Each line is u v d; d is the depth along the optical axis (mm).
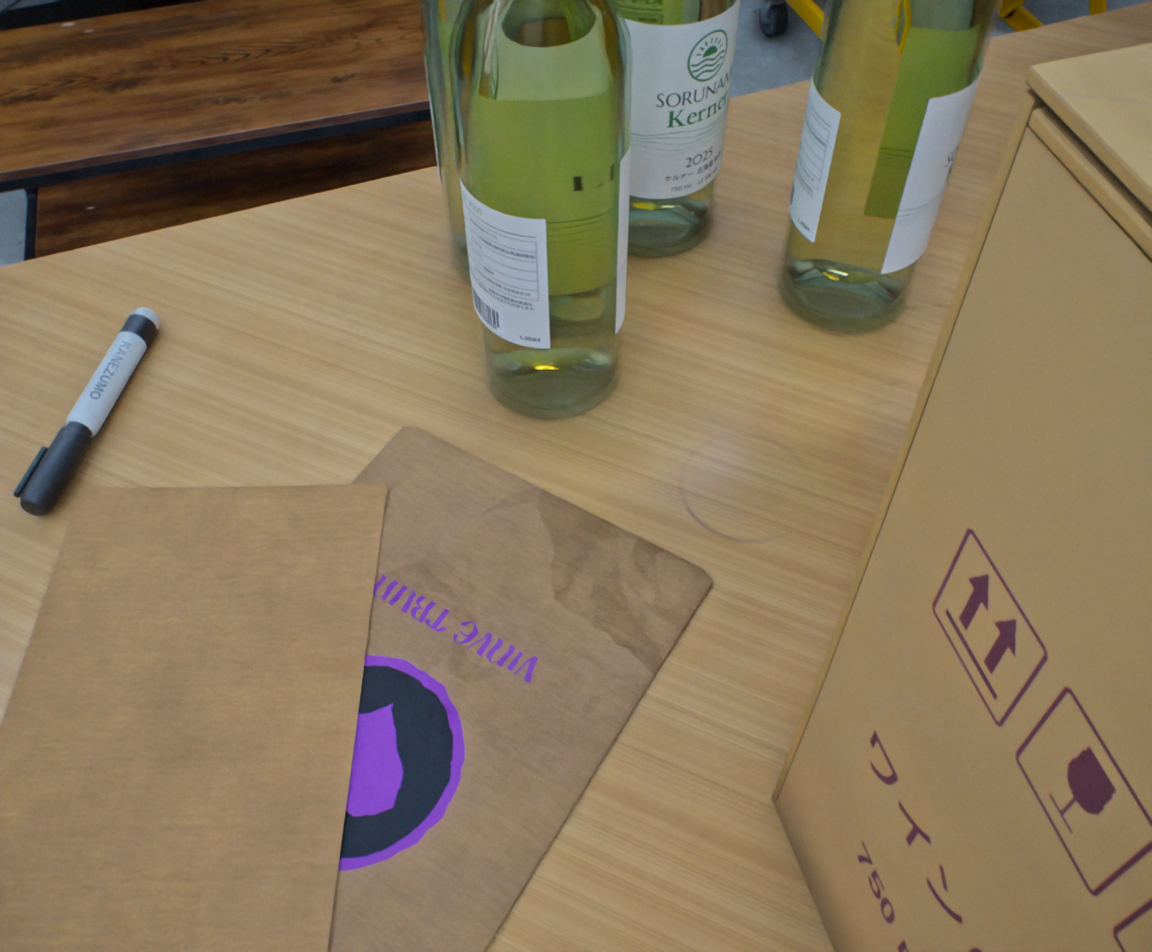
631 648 486
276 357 601
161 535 527
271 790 447
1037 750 236
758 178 695
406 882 425
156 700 472
